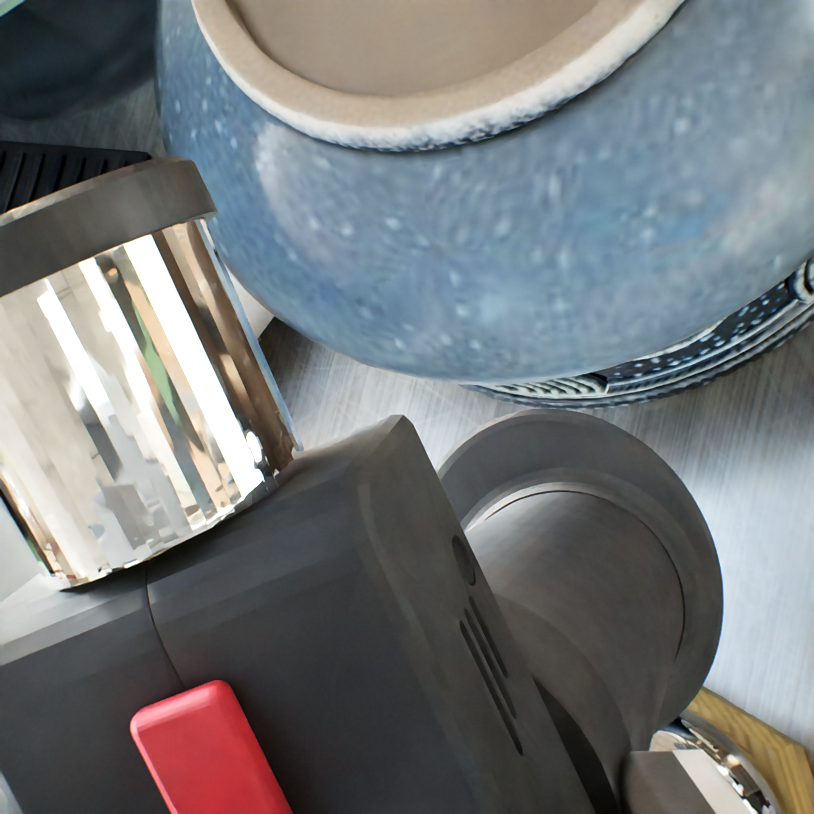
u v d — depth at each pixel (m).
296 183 0.388
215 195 0.417
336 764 0.101
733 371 0.459
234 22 0.382
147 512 0.100
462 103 0.343
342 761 0.101
